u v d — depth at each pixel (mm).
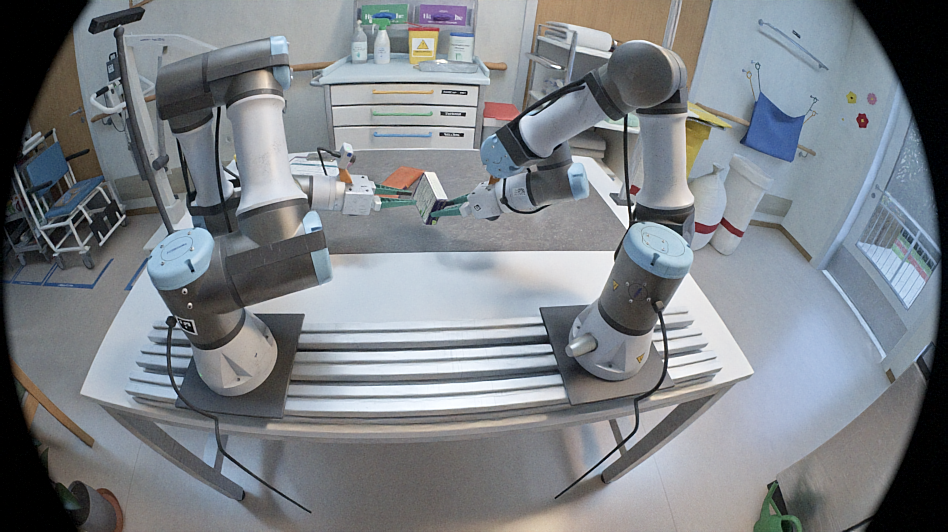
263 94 318
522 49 1621
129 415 406
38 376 801
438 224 799
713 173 1846
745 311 1719
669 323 572
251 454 964
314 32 1456
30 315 1029
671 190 424
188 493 787
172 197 1543
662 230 399
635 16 1487
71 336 1067
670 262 351
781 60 1563
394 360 478
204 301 310
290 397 418
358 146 1331
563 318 555
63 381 869
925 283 1032
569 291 672
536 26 1543
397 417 436
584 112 368
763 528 748
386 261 692
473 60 1548
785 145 1948
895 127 1158
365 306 599
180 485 797
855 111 1481
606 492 991
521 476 1035
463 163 1063
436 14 1315
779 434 1104
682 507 925
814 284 2032
